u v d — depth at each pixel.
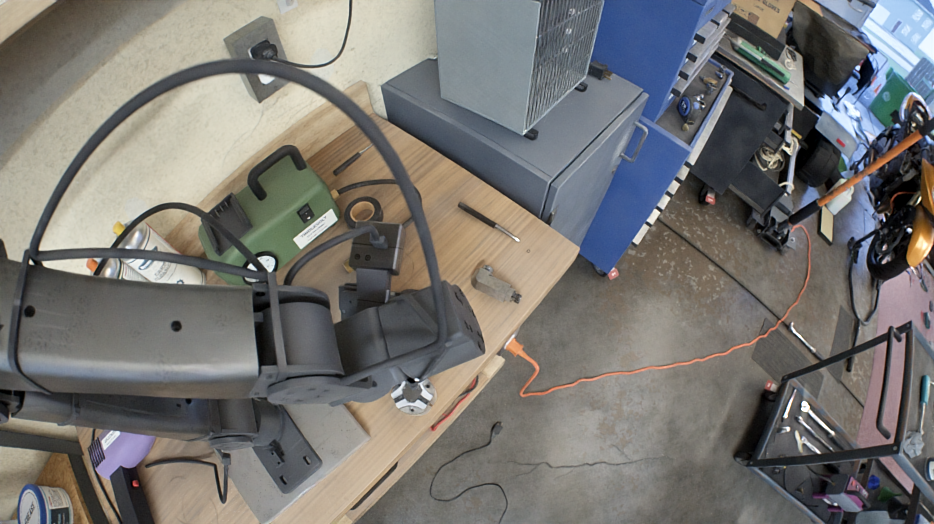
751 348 1.371
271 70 0.093
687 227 1.662
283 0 0.386
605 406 1.280
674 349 1.380
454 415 1.136
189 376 0.137
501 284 0.490
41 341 0.077
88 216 0.308
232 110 0.450
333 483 0.388
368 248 0.297
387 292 0.306
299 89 0.533
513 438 1.229
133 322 0.124
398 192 0.591
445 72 0.555
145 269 0.374
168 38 0.284
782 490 0.913
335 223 0.561
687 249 1.603
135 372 0.115
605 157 0.702
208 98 0.400
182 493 0.348
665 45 0.636
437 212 0.574
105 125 0.073
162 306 0.141
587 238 1.322
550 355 1.373
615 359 1.364
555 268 0.532
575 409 1.277
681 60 0.636
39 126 0.183
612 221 1.158
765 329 1.406
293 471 0.369
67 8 0.142
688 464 1.158
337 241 0.233
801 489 0.907
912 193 1.126
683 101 0.813
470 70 0.520
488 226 0.563
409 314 0.250
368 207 0.568
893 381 1.204
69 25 0.155
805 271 1.565
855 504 0.702
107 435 0.301
